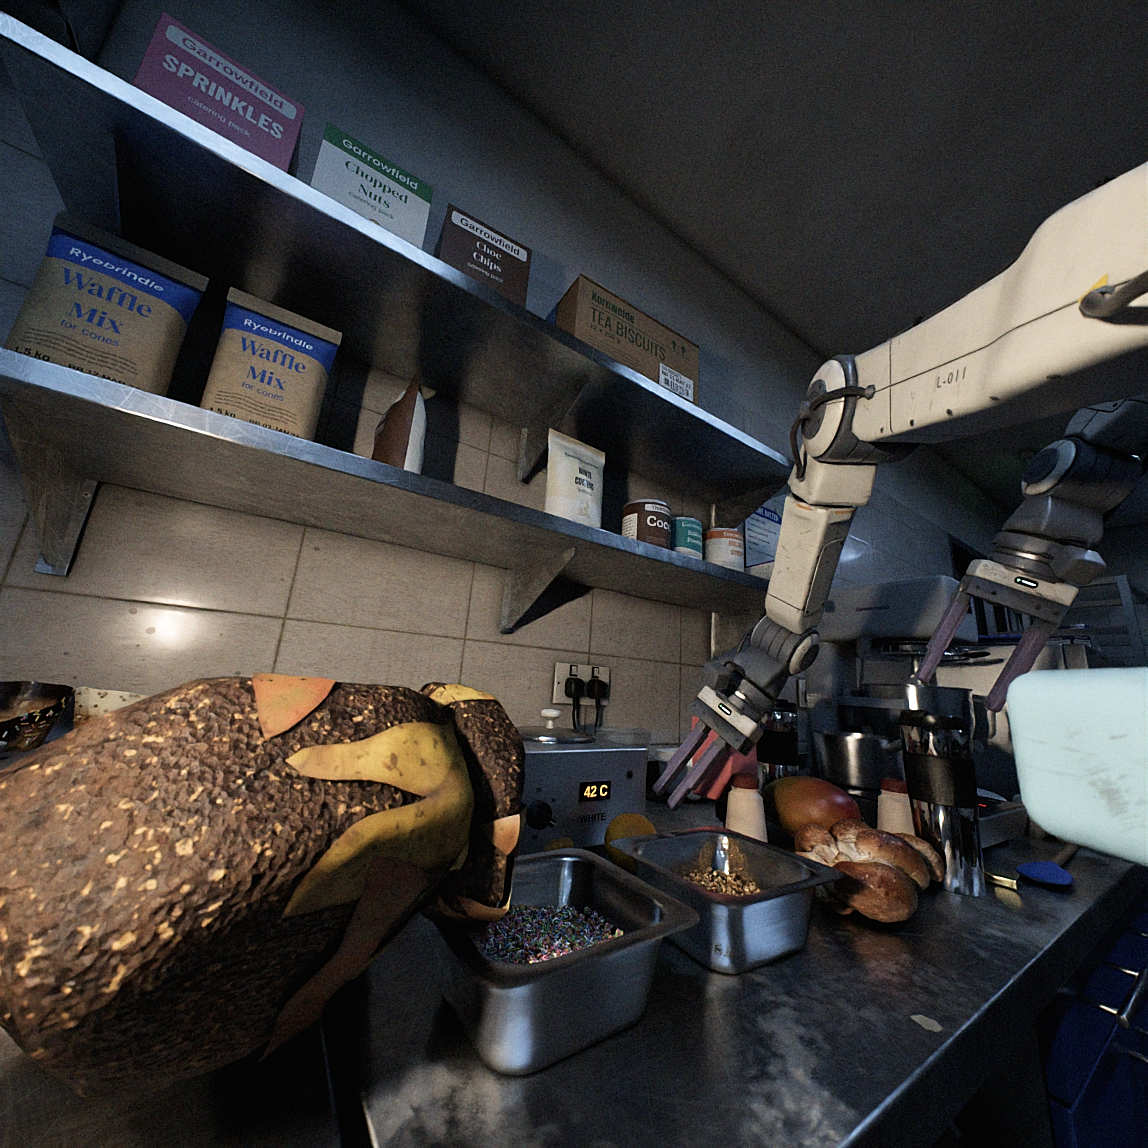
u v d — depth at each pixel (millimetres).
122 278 517
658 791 575
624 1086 260
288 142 641
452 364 831
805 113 1182
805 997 348
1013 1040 367
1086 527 441
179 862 162
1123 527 3545
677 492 1308
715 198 1400
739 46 1068
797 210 1418
